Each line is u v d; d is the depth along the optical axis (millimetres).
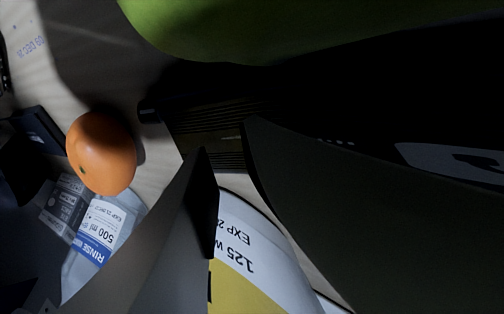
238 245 92
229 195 109
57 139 255
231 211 103
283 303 81
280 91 50
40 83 220
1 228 567
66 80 183
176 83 94
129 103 145
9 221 563
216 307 82
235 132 72
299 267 91
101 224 218
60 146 254
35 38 175
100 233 211
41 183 379
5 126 454
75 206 294
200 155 57
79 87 176
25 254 433
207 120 83
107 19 115
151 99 117
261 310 79
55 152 276
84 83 168
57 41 158
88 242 215
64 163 339
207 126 84
